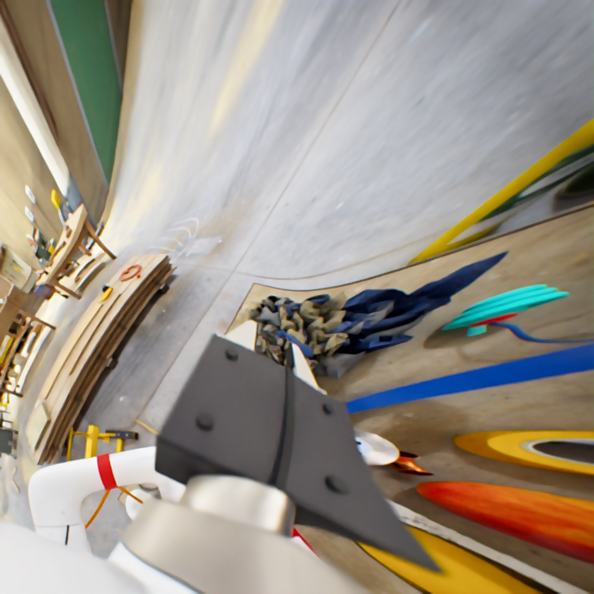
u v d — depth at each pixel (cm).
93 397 197.3
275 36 166.9
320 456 6.0
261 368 8.3
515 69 94.8
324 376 37.4
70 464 24.5
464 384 23.4
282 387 7.8
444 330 32.2
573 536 23.7
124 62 361.0
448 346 31.6
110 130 361.3
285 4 167.5
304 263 107.4
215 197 170.4
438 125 99.2
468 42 104.3
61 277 404.4
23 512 258.4
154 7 307.2
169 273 165.1
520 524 24.4
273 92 156.3
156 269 155.0
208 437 6.6
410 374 31.8
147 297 171.6
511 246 33.1
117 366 187.8
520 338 29.2
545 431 27.2
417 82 108.5
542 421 28.3
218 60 205.0
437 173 93.5
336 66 132.9
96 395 195.4
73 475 23.1
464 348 31.1
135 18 347.1
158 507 5.6
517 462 27.7
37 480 22.5
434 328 32.6
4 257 318.8
